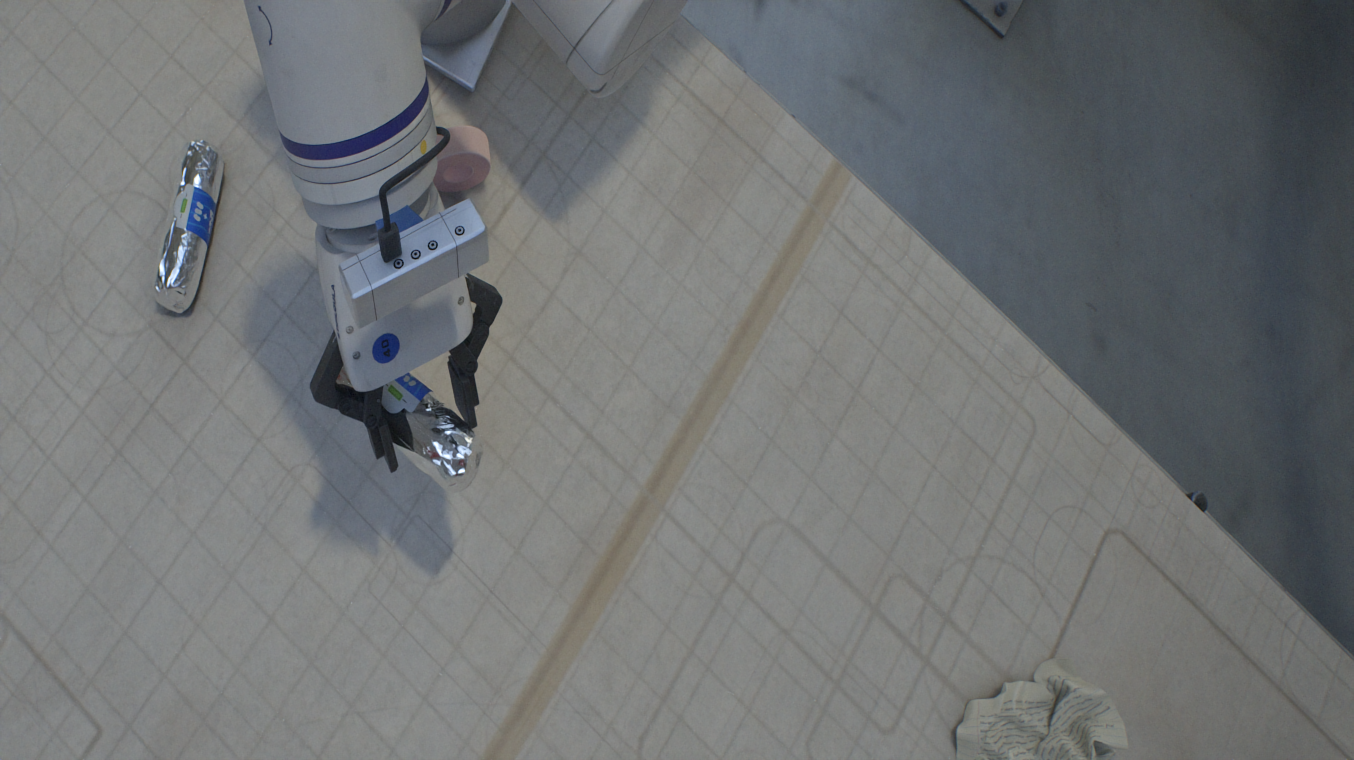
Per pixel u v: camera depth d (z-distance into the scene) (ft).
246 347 3.058
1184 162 6.426
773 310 3.171
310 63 1.719
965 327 3.193
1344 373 6.137
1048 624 2.984
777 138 3.313
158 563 2.899
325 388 2.208
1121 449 3.126
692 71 3.354
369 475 2.988
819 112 6.351
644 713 2.870
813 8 6.529
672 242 3.207
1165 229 6.301
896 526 3.031
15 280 3.071
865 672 2.925
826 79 6.410
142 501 2.937
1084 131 6.434
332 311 2.103
